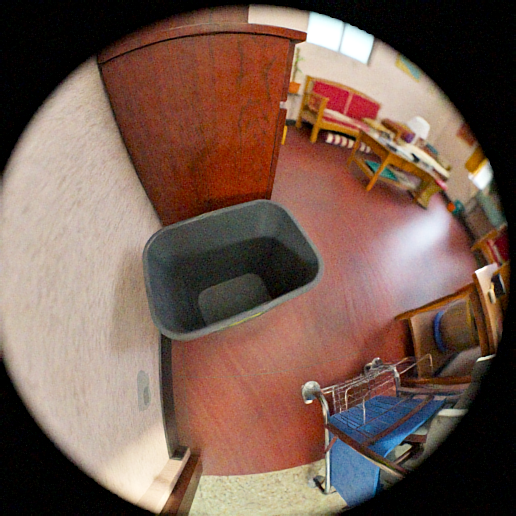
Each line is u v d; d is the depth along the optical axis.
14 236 0.072
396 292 0.719
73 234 0.186
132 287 0.381
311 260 0.365
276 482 0.306
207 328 0.266
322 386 0.520
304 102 1.437
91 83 0.103
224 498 0.252
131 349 0.331
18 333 0.067
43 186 0.106
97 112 0.160
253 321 0.639
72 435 0.078
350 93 1.163
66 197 0.158
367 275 0.759
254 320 0.641
